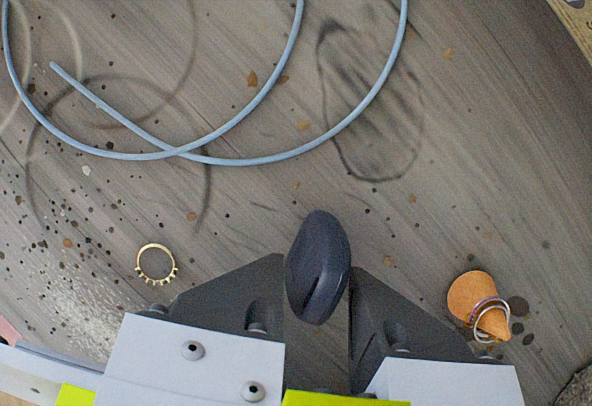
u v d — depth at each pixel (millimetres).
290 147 201
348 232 213
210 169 202
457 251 218
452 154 206
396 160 205
